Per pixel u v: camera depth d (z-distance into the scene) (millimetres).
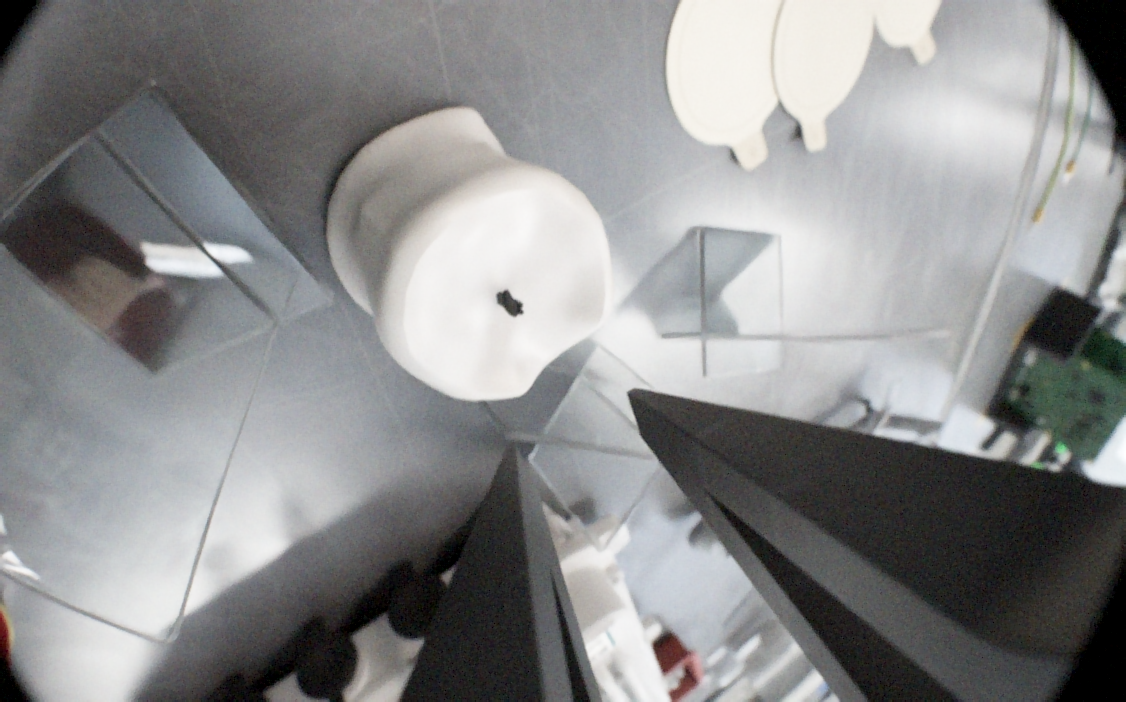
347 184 166
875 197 351
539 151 207
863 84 285
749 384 387
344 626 294
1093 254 907
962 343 632
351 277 176
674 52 213
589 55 197
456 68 176
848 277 385
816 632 57
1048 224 615
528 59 186
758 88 246
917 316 499
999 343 748
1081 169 606
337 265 179
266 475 218
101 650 216
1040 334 795
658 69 215
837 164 310
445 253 126
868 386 519
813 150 292
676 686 675
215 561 226
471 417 262
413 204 134
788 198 302
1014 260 596
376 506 260
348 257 169
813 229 330
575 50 193
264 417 205
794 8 231
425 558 299
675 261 280
